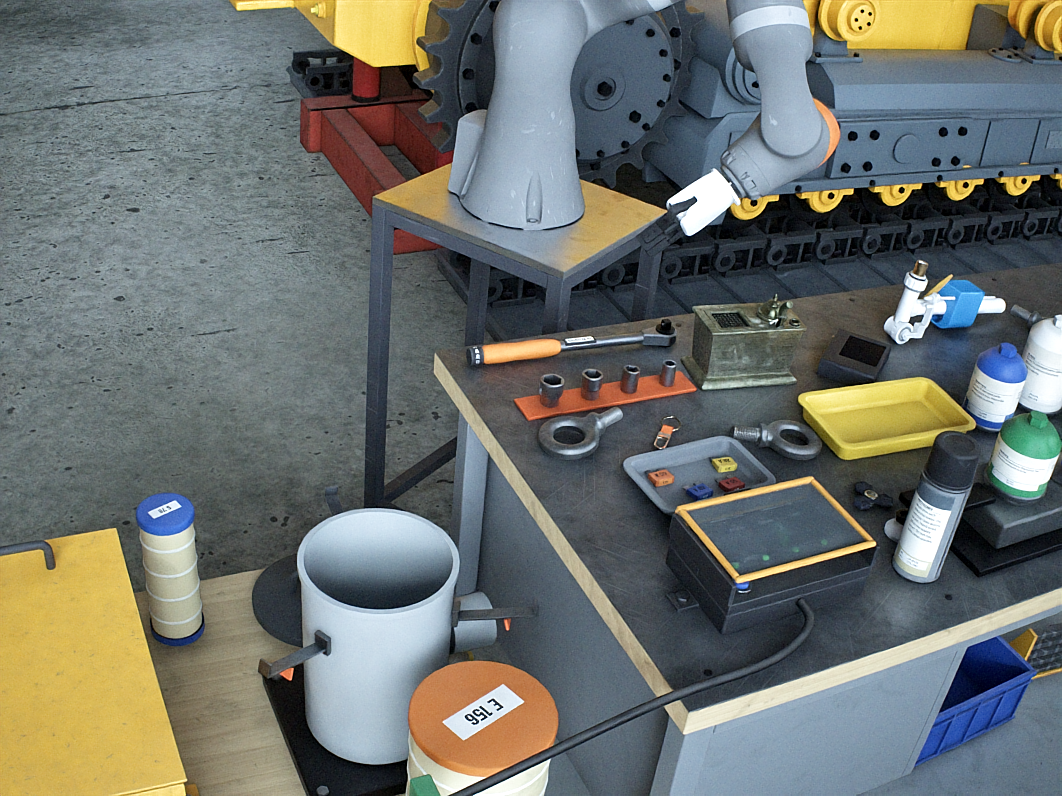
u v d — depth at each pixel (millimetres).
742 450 1714
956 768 2169
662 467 1693
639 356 1945
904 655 1458
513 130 2234
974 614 1491
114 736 1270
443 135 3413
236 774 1628
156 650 1806
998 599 1518
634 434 1763
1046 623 2529
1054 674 2395
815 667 1395
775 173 1982
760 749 1622
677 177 3742
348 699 1563
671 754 1445
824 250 4078
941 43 4440
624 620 1440
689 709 1327
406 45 3615
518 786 1396
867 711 1691
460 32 3223
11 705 1285
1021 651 2335
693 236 4033
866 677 1506
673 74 3406
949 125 3881
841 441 1731
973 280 2305
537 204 2302
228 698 1743
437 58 3271
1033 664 2347
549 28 2103
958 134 3919
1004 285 2302
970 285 2098
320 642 1517
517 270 2233
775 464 1731
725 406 1846
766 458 1741
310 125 4683
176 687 1749
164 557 1721
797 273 4056
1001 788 2130
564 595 1776
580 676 1768
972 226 4356
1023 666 2221
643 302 2522
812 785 1748
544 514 1610
